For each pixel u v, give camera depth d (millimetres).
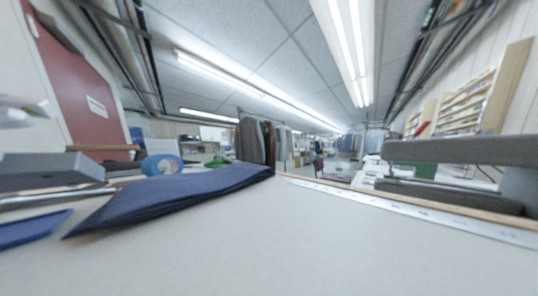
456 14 748
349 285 71
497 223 123
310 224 129
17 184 115
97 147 386
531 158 194
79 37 766
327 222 132
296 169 3636
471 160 233
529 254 88
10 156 104
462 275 75
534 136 190
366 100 1810
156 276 79
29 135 388
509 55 513
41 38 504
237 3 728
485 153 222
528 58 484
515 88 514
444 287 69
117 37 797
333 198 193
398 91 1811
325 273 78
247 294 68
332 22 702
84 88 717
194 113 2657
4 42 373
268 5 740
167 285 73
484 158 223
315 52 1115
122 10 750
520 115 484
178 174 281
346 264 84
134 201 141
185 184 200
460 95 780
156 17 794
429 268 80
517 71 506
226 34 921
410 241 103
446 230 115
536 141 189
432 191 286
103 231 125
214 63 1225
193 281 75
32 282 77
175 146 2617
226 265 85
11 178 104
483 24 741
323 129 5790
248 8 755
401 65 1321
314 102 2333
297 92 1902
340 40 825
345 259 88
